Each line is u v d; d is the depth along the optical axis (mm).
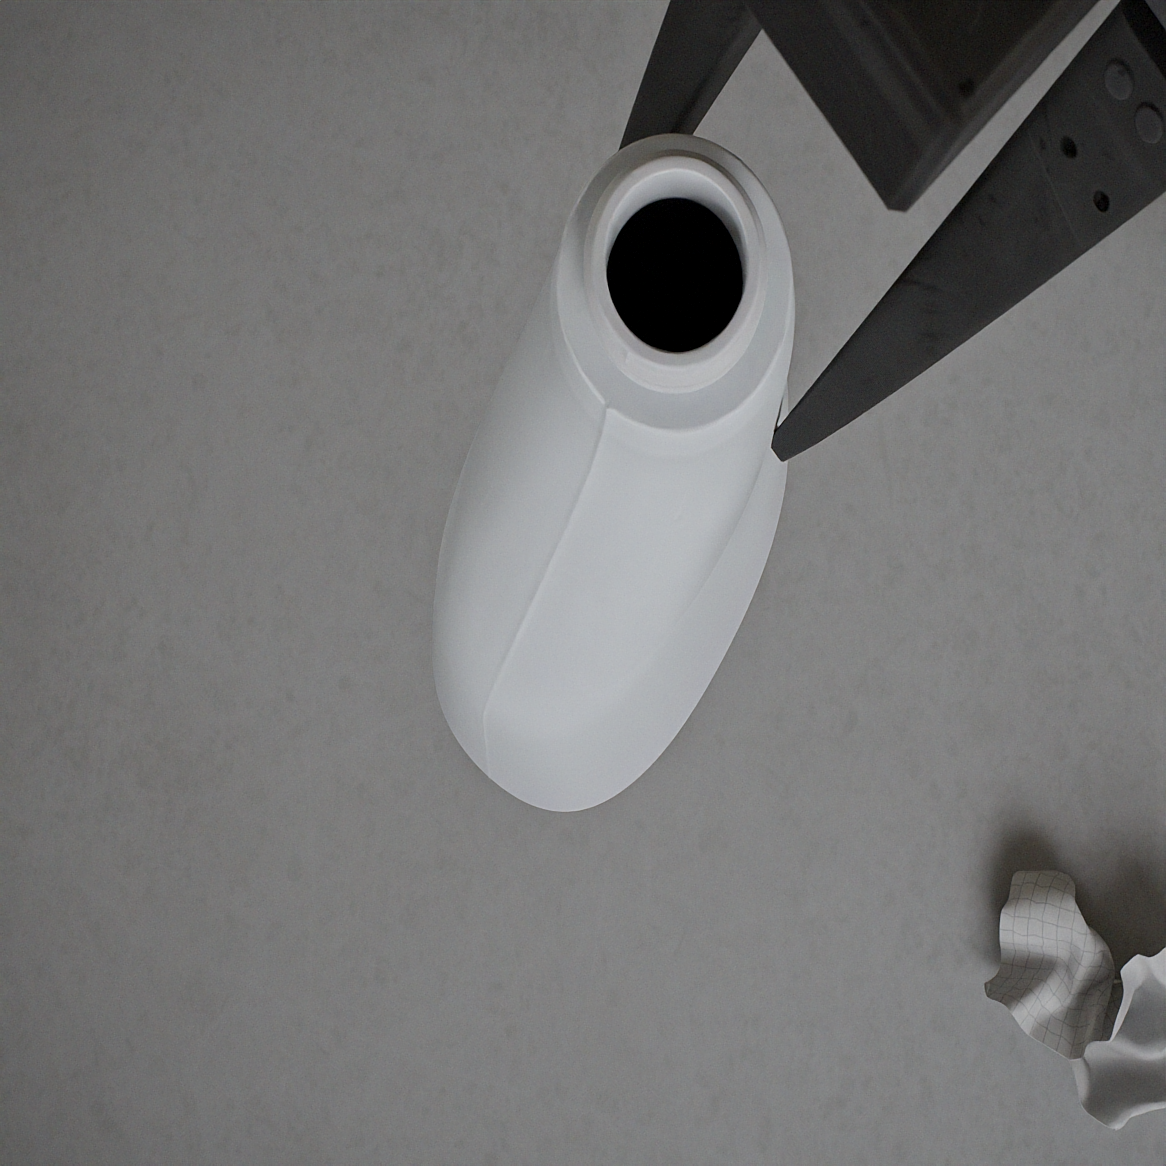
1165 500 793
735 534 402
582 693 395
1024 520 792
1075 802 778
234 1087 767
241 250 808
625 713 415
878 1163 762
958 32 237
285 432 799
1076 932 749
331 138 814
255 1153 764
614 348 337
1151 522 792
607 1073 767
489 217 809
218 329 804
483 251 807
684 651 423
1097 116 324
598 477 368
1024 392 799
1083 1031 753
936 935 772
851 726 783
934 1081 765
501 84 816
